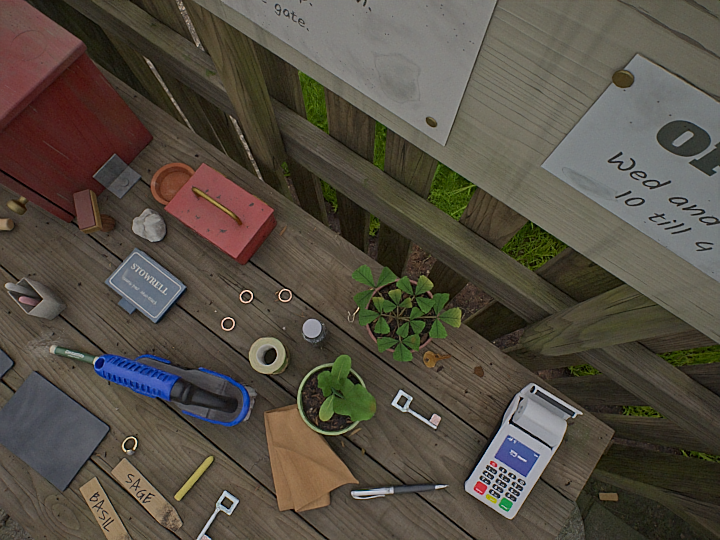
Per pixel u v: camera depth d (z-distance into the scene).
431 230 0.669
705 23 0.176
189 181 0.721
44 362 0.705
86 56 0.605
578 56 0.221
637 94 0.217
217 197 0.714
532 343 0.673
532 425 0.618
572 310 0.557
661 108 0.215
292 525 0.648
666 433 0.858
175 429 0.681
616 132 0.242
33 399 0.686
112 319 0.722
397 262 1.048
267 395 0.693
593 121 0.246
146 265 0.729
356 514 0.652
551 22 0.216
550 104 0.257
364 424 0.683
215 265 0.744
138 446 0.675
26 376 0.700
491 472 0.641
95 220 0.690
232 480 0.663
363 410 0.548
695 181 0.236
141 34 0.756
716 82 0.191
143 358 0.664
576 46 0.218
